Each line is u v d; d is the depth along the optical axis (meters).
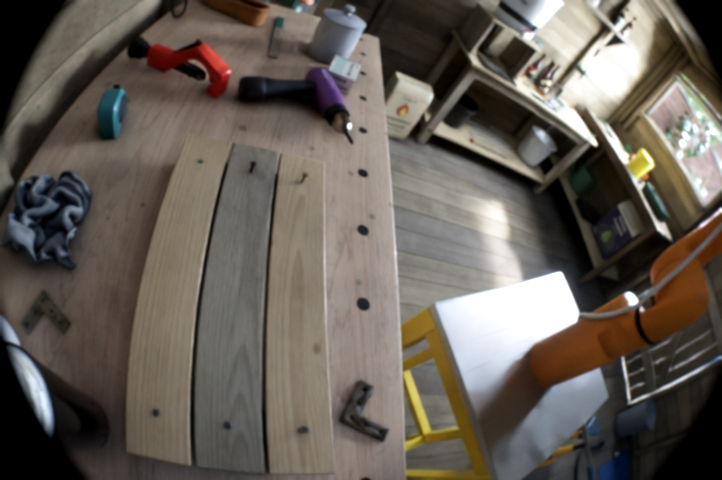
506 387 0.469
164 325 0.297
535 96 2.029
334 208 0.530
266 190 0.446
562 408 0.488
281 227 0.425
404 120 2.169
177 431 0.244
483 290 1.882
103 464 0.199
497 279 1.984
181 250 0.349
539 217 2.632
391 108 2.081
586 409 0.510
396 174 2.105
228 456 0.253
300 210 0.452
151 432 0.230
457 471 0.474
